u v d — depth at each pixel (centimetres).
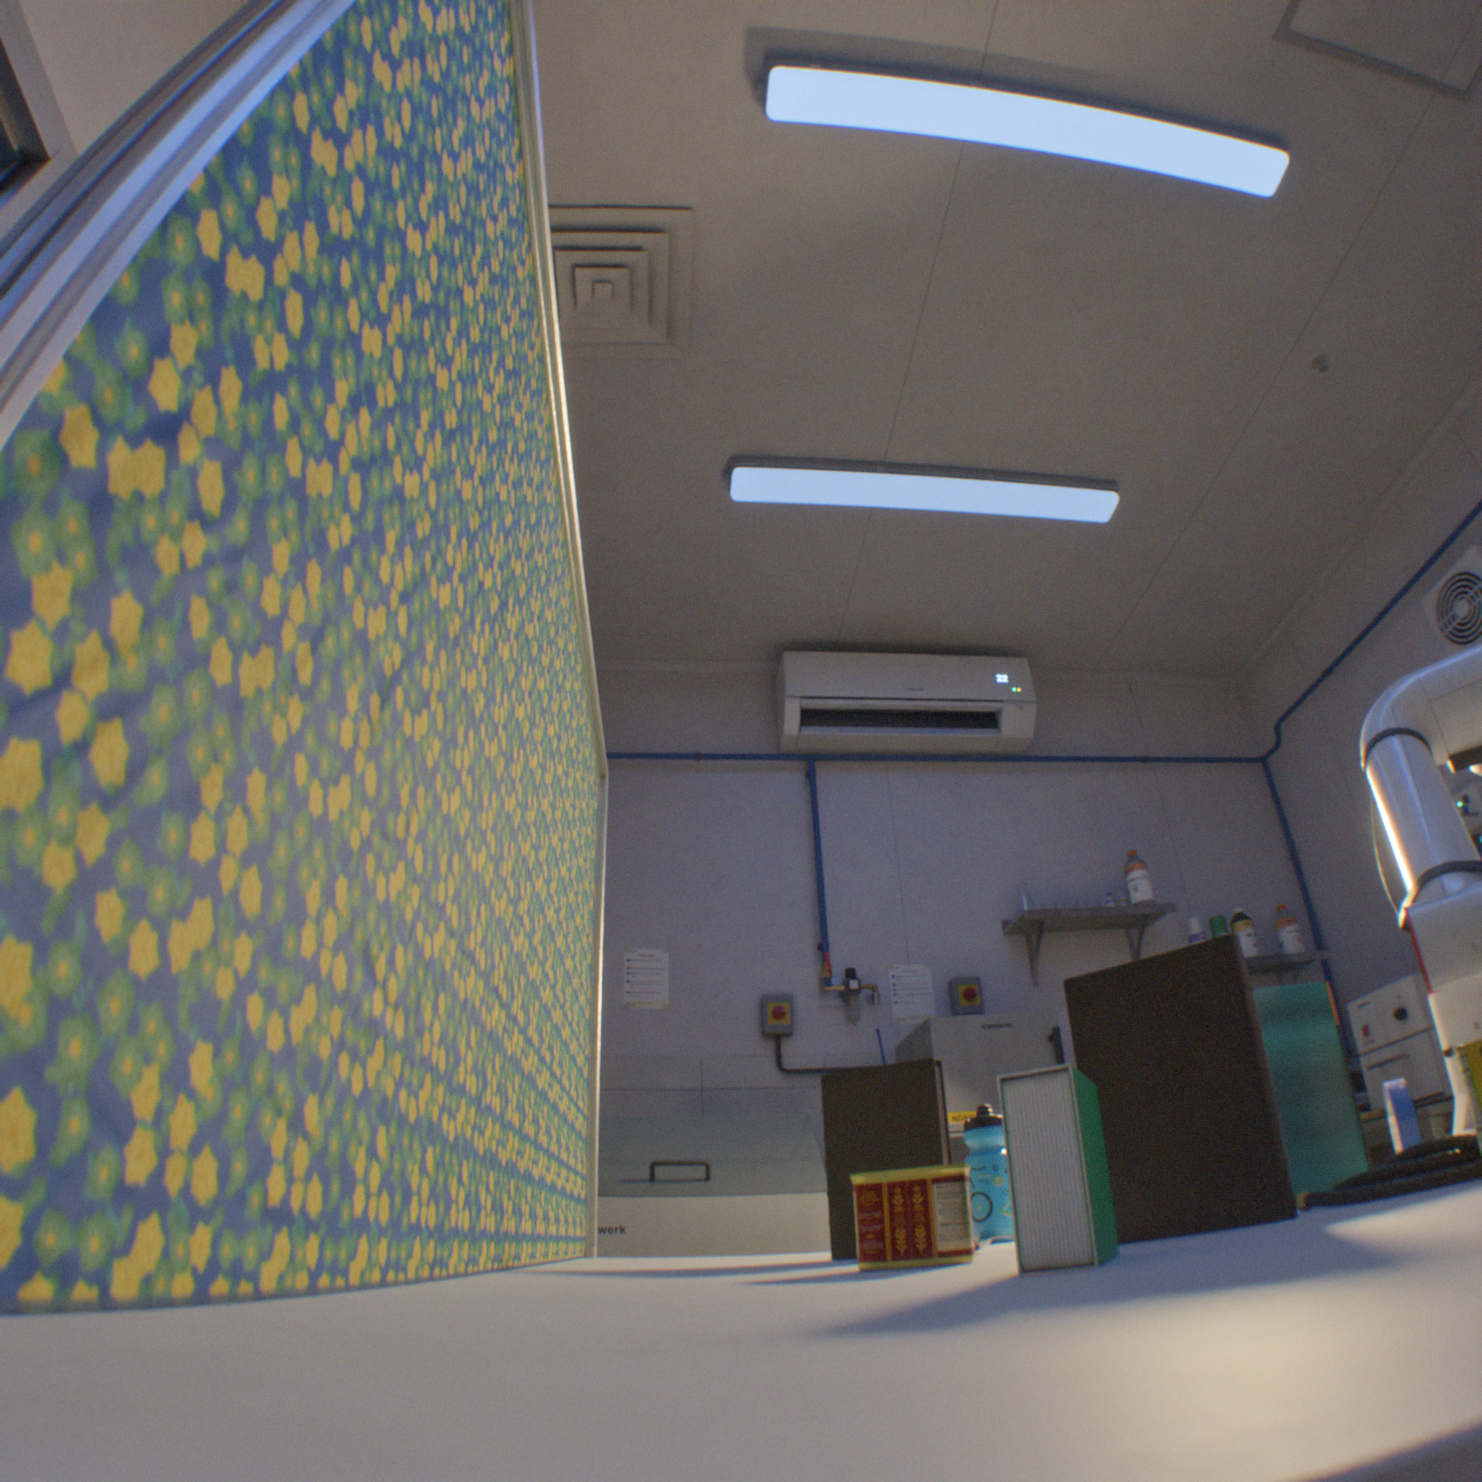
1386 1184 58.2
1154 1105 69.4
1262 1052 65.8
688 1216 206.0
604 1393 16.5
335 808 43.1
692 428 261.0
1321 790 323.6
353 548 45.0
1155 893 327.6
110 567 23.5
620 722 349.5
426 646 59.9
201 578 29.2
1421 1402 8.6
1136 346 234.1
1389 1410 8.6
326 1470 9.4
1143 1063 71.4
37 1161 19.0
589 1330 28.8
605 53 165.6
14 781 19.4
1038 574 321.3
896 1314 31.3
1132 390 247.8
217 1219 28.2
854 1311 33.8
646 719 351.0
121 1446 8.8
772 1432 12.8
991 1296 35.1
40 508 20.0
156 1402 11.5
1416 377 235.2
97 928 22.9
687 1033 291.0
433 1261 55.7
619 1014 292.5
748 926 311.5
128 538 24.4
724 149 186.7
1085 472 277.3
